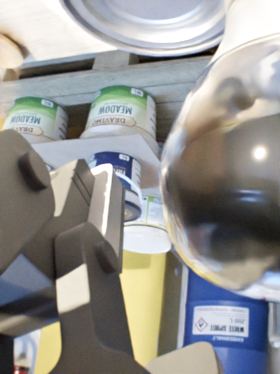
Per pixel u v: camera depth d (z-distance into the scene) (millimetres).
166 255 3464
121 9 259
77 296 60
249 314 3031
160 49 283
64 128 1963
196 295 3178
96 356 54
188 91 1795
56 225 74
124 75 1746
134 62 1792
